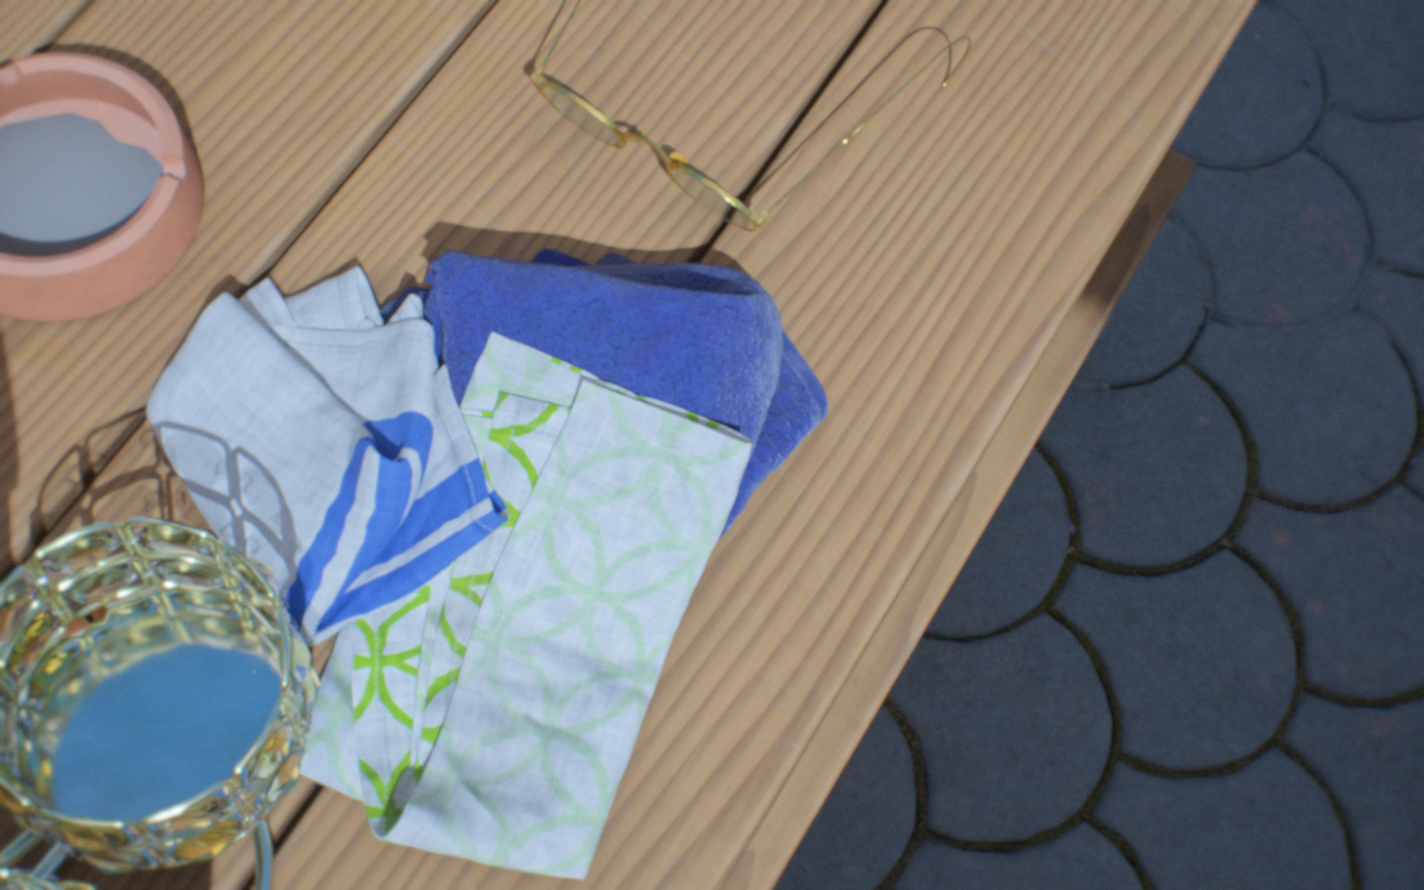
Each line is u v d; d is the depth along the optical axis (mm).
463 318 695
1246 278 1663
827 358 751
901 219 781
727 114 799
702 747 678
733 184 784
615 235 769
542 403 681
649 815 667
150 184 757
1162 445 1585
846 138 757
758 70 810
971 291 768
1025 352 757
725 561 710
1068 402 1598
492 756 660
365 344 717
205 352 707
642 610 683
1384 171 1722
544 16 815
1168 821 1445
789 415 722
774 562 711
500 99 795
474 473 673
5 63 787
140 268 728
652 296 692
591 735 661
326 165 775
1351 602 1534
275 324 728
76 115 770
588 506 677
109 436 718
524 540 681
